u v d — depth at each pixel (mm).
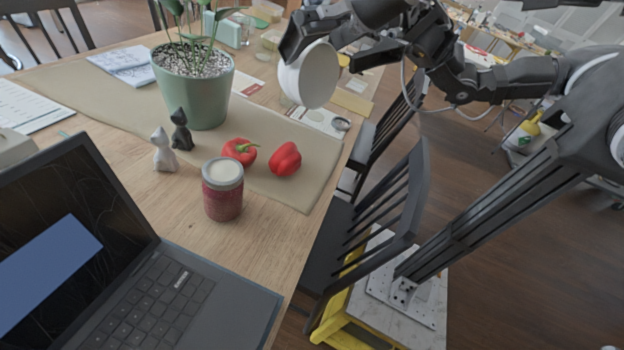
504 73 502
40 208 258
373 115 2551
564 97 427
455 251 624
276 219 559
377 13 245
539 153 463
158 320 361
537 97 504
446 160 2343
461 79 518
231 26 1008
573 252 1934
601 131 337
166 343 345
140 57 810
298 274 489
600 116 339
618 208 2533
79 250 304
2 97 576
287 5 2548
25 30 1971
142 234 388
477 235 568
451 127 2853
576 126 370
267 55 1113
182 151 614
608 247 2102
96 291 338
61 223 279
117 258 357
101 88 686
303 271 797
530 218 2082
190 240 477
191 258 428
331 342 964
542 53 3233
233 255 480
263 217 554
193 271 417
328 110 935
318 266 822
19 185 238
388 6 237
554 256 1844
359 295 776
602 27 4474
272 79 979
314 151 748
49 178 259
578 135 359
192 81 553
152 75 766
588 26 4519
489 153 2673
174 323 363
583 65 431
